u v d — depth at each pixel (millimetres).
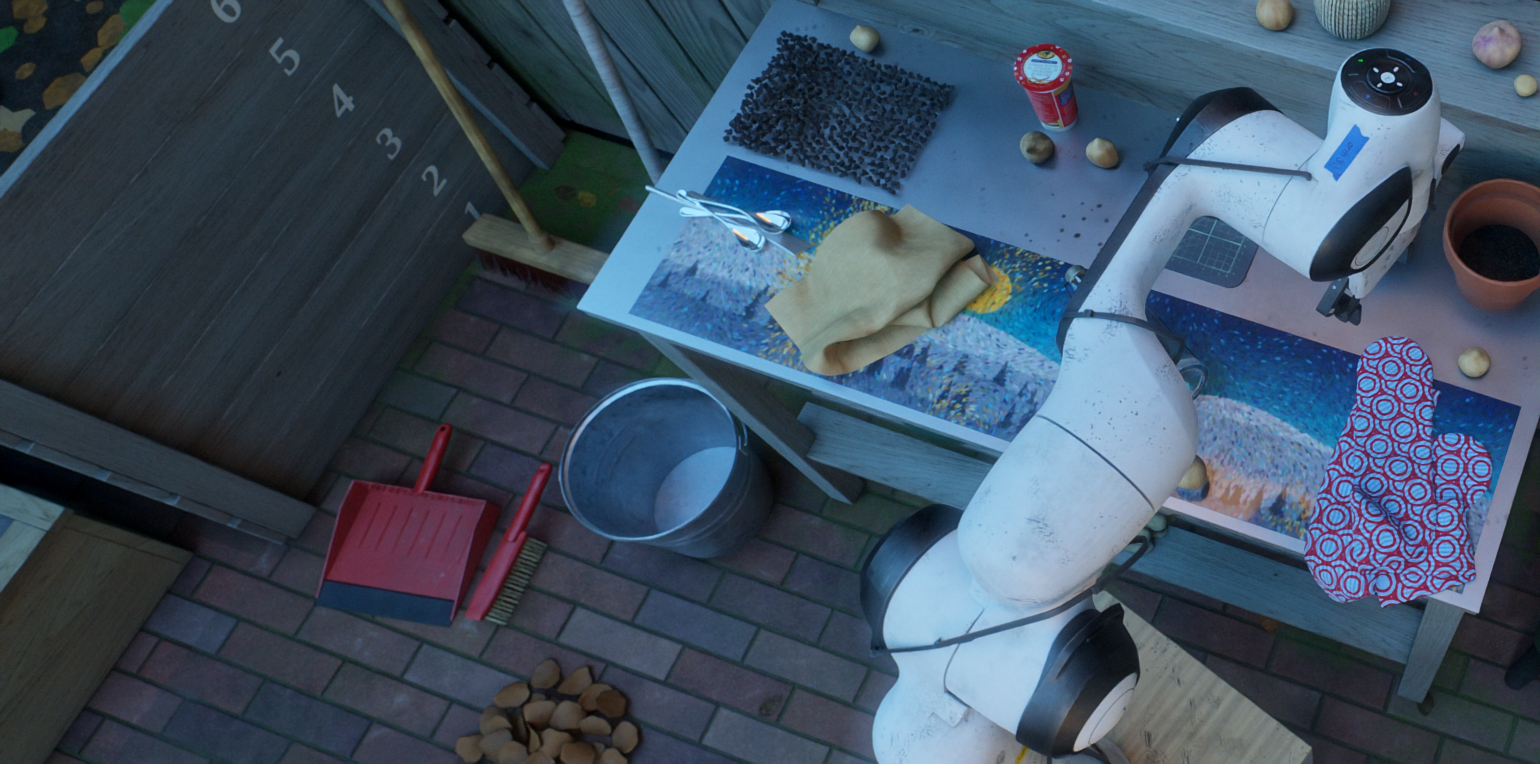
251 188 2119
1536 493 2428
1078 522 896
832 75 1748
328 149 2229
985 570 894
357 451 2443
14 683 2126
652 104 2460
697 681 2281
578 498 2173
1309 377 1590
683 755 2232
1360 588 1475
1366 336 1614
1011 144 1719
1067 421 915
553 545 2375
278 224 2184
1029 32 1733
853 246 1593
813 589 2346
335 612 2323
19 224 1814
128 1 2245
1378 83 997
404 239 2435
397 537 2374
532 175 2681
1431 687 2287
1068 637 929
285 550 2369
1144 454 916
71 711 2232
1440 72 1342
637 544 2376
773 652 2301
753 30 2052
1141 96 1751
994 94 1750
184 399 2122
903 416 1567
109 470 2011
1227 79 1675
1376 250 1046
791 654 2300
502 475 2427
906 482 2159
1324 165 996
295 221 2212
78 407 1967
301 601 2331
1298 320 1621
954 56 1774
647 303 1622
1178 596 2351
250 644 2300
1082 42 1711
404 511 2393
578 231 2629
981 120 1734
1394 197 1014
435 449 2384
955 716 974
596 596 2338
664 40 2193
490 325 2546
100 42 2250
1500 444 1558
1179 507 1525
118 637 2272
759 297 1627
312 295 2288
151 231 1989
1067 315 973
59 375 1927
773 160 1707
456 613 2325
